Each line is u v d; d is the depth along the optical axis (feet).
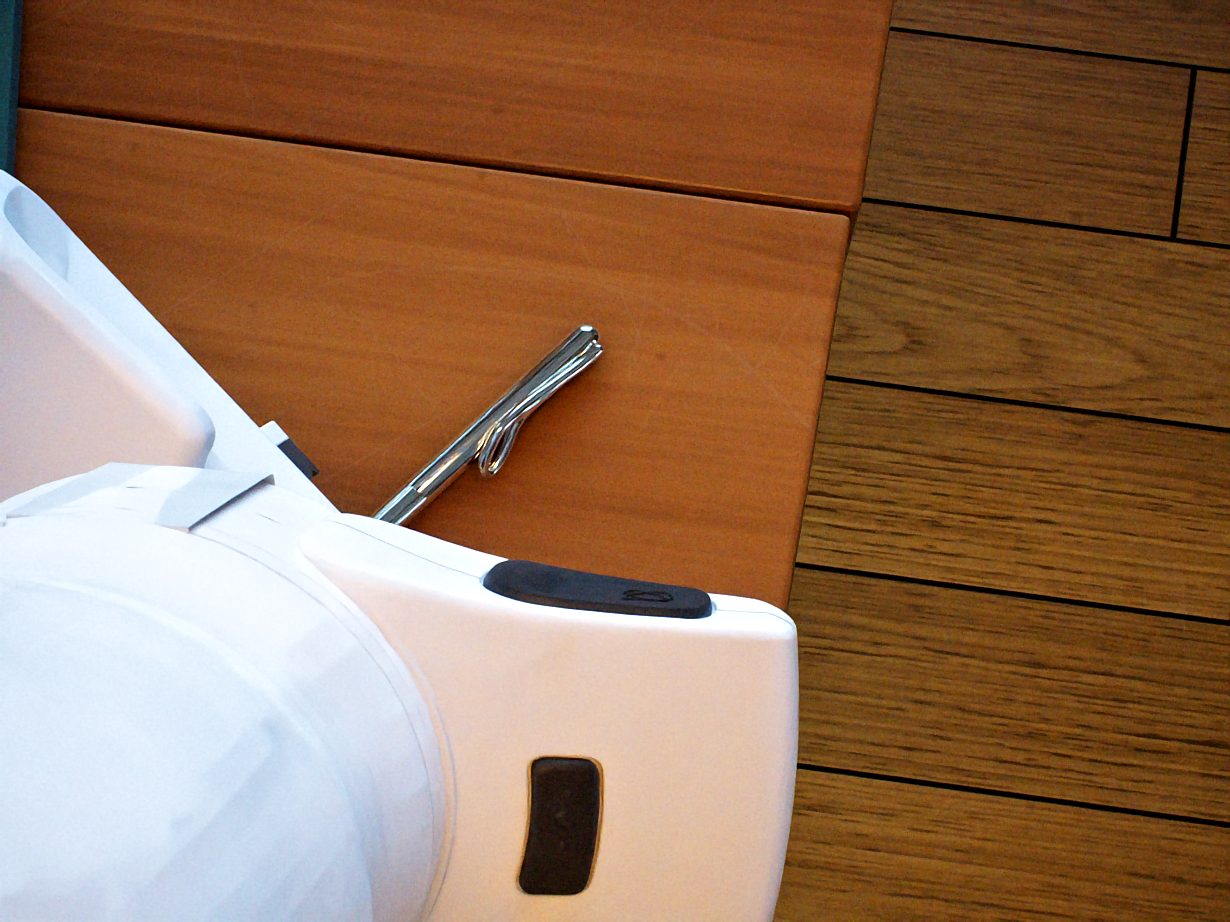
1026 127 4.761
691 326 2.031
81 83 2.089
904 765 4.398
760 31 2.110
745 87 2.095
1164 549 4.518
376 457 1.996
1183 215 4.711
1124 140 4.755
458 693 1.165
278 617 1.082
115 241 2.048
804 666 4.448
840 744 4.407
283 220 2.055
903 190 4.720
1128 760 4.405
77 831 0.795
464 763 1.171
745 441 2.003
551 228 2.055
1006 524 4.529
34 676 0.870
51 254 1.497
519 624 1.167
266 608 1.081
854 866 4.344
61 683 0.873
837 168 2.074
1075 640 4.468
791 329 2.032
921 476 4.554
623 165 2.073
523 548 1.975
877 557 4.508
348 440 2.000
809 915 4.318
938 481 4.551
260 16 2.109
